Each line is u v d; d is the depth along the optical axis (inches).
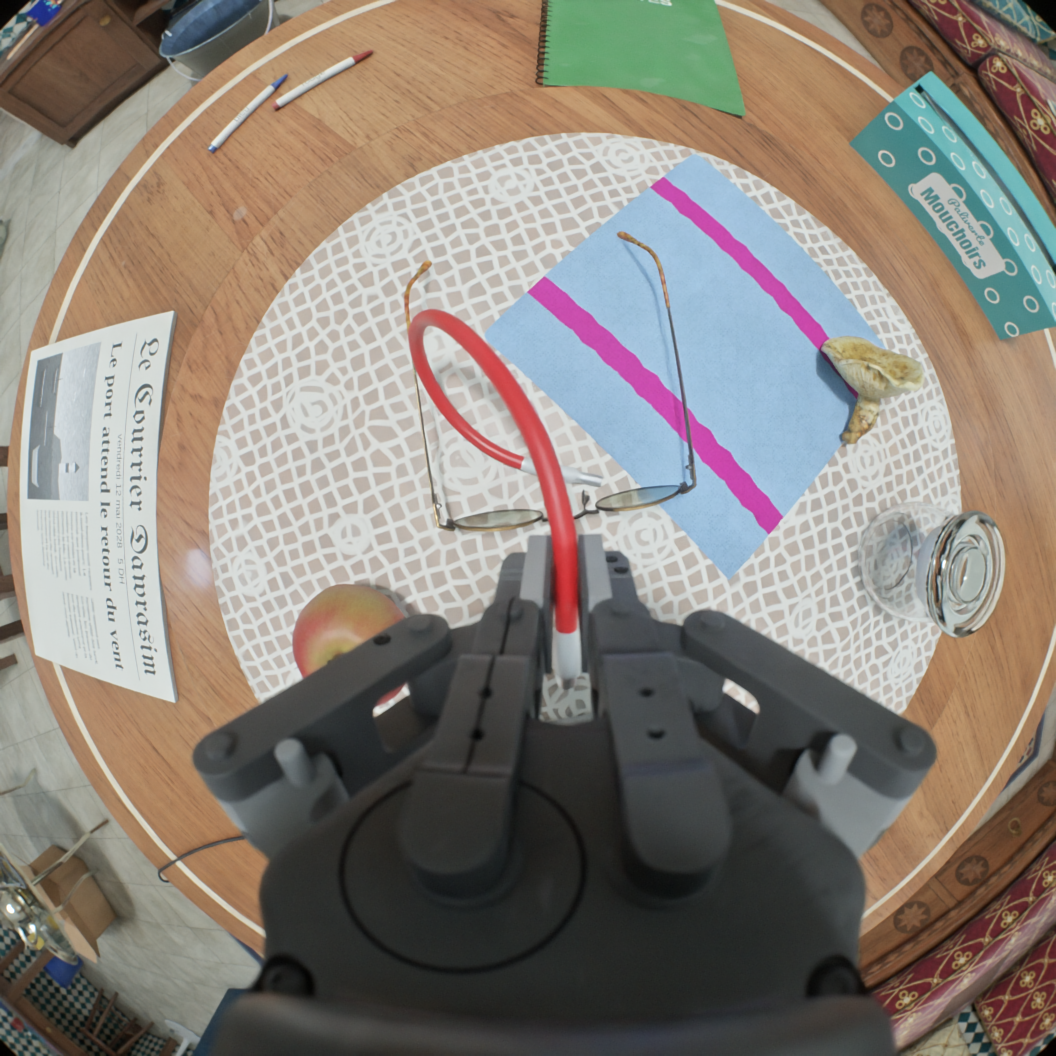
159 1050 43.60
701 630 3.72
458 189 9.34
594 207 9.38
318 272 9.57
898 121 7.56
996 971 20.51
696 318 9.62
